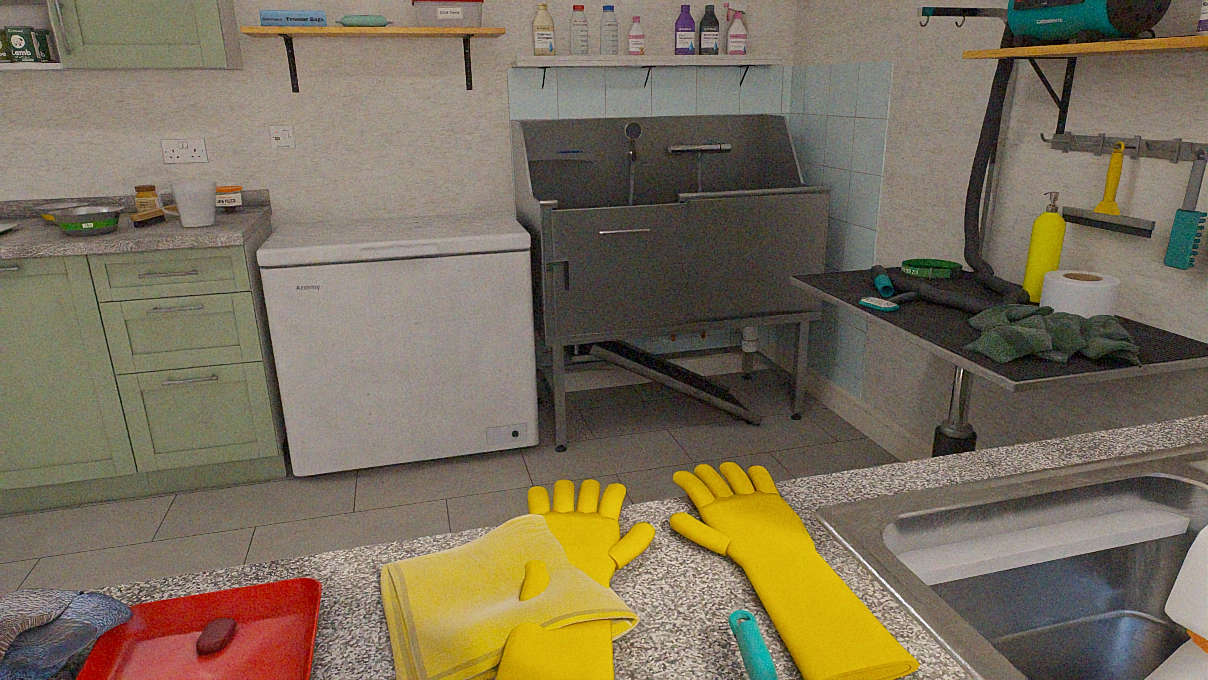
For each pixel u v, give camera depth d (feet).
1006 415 7.510
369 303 8.334
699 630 2.002
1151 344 5.378
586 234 8.576
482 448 9.213
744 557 2.237
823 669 1.798
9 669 1.677
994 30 7.187
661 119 10.370
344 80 9.372
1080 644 2.721
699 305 9.299
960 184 7.820
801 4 10.461
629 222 8.667
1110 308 5.662
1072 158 6.490
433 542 2.407
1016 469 2.806
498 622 1.915
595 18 9.932
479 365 8.885
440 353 8.717
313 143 9.494
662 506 2.594
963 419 6.570
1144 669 2.602
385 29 8.617
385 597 2.103
